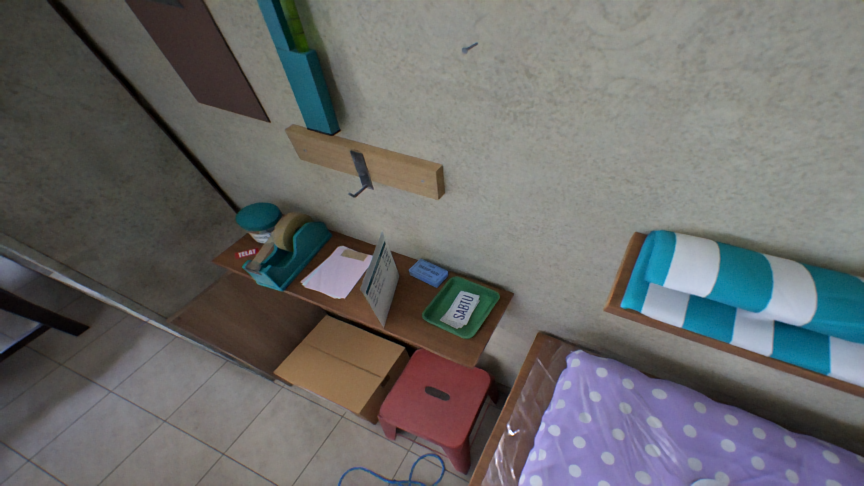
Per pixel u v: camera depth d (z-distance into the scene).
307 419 1.525
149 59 0.675
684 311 0.431
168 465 1.441
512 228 0.633
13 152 0.665
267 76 0.580
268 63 0.557
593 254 0.602
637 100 0.380
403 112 0.521
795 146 0.360
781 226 0.432
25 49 0.631
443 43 0.416
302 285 0.844
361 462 1.425
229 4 0.500
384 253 0.726
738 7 0.298
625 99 0.384
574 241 0.595
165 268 0.978
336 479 1.394
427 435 1.072
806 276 0.399
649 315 0.435
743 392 0.766
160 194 0.891
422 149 0.566
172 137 0.892
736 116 0.358
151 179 0.862
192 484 1.400
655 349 0.770
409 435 1.479
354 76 0.507
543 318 0.866
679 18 0.317
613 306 0.445
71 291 1.951
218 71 0.614
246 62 0.575
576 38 0.358
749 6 0.296
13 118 0.649
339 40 0.471
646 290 0.450
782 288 0.384
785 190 0.397
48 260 0.768
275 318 1.372
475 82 0.437
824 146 0.351
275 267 0.787
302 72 0.493
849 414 0.679
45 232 0.746
